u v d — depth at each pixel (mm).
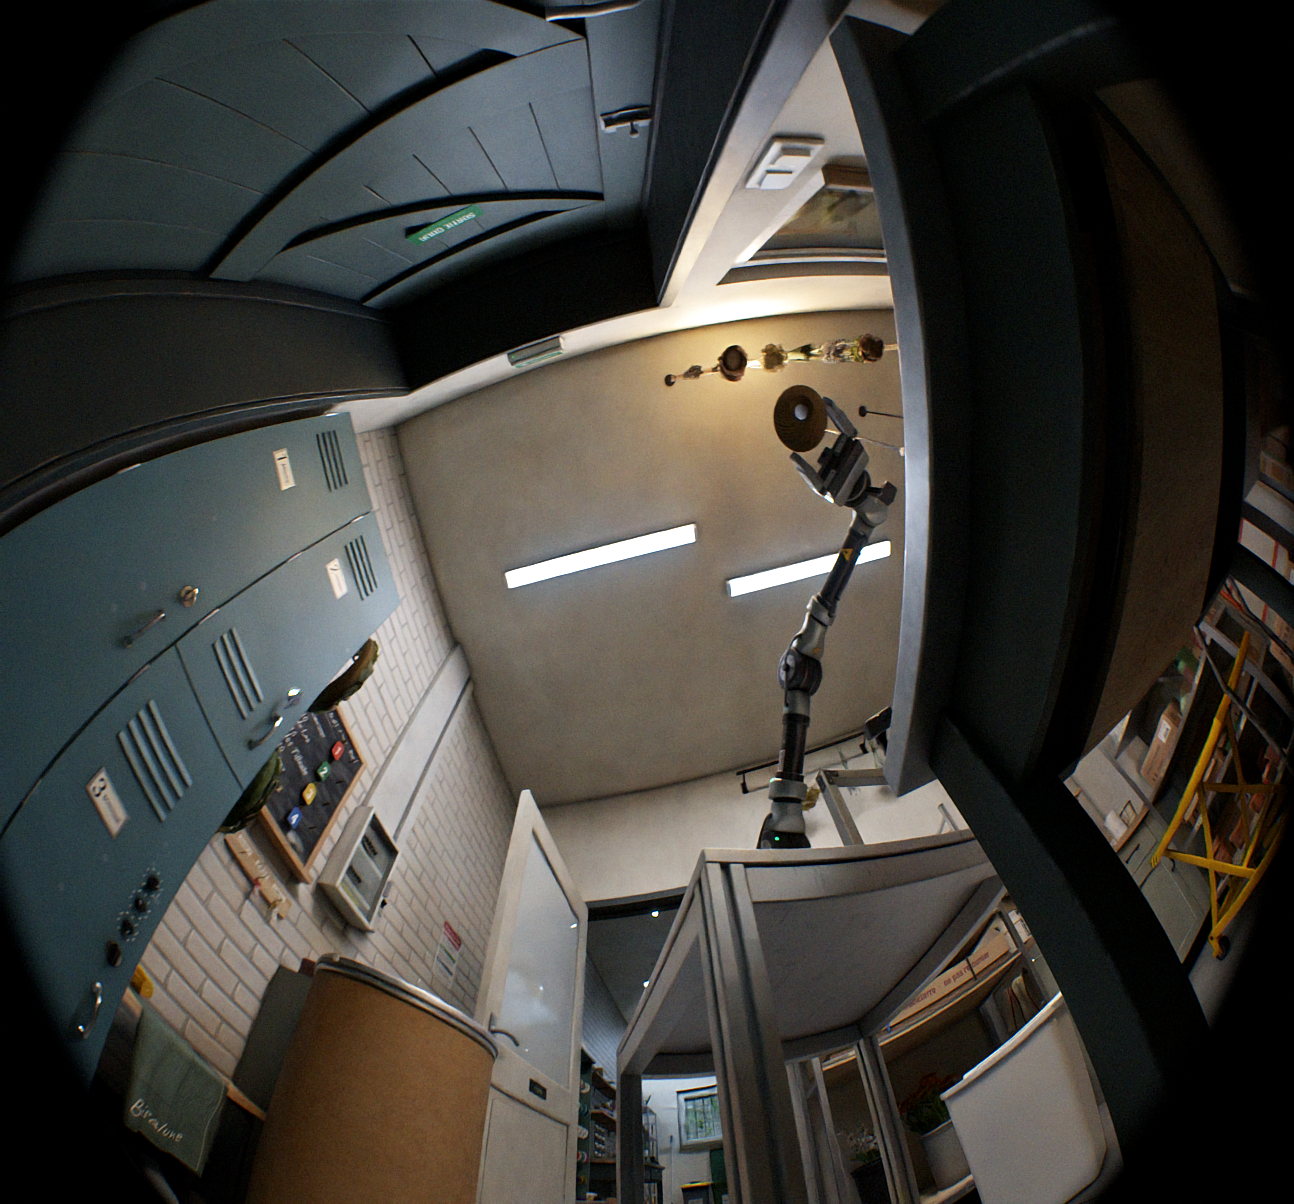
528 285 1292
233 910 703
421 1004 670
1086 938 106
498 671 2816
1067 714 256
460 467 2366
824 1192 723
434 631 2495
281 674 746
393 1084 487
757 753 3093
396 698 1965
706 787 3054
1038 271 132
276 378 696
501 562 2565
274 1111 298
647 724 2972
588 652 2775
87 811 174
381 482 2086
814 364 2195
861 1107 1004
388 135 427
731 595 2595
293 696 766
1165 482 137
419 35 260
